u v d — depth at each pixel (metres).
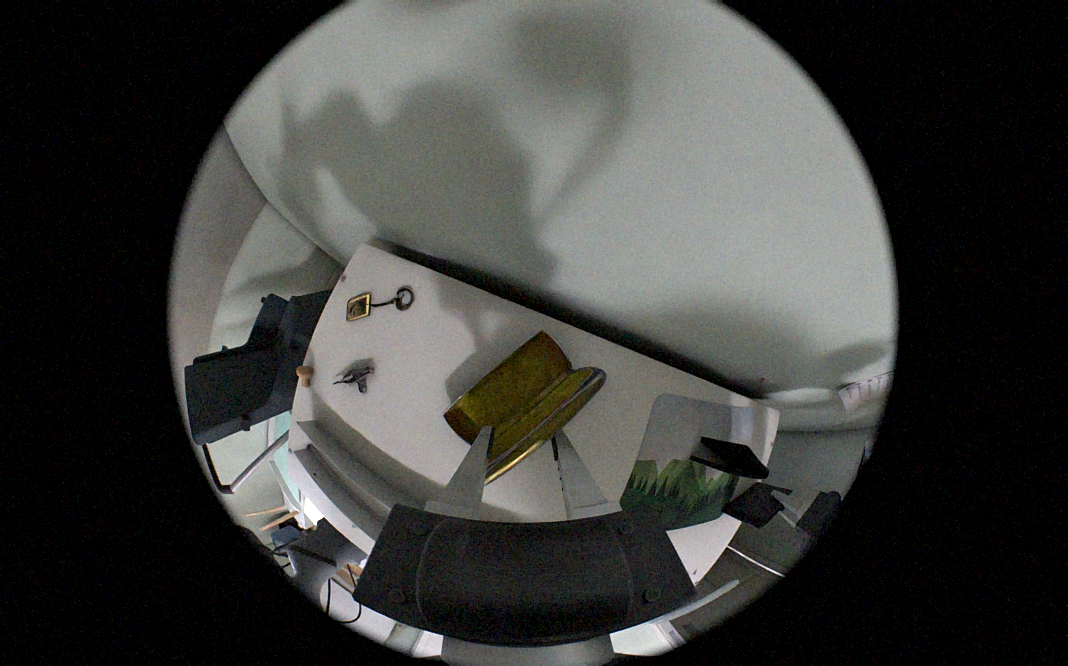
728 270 0.096
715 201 0.067
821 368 0.080
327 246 0.701
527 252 0.186
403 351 0.222
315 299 0.589
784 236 0.051
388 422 0.194
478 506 0.083
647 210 0.095
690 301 0.144
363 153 0.111
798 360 0.106
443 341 0.228
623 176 0.083
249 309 0.462
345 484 0.153
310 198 0.231
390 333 0.227
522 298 0.302
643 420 0.206
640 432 0.202
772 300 0.087
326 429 0.177
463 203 0.150
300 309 0.491
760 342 0.130
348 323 0.228
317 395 0.191
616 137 0.066
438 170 0.121
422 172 0.126
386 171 0.132
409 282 0.249
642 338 0.256
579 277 0.190
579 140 0.074
